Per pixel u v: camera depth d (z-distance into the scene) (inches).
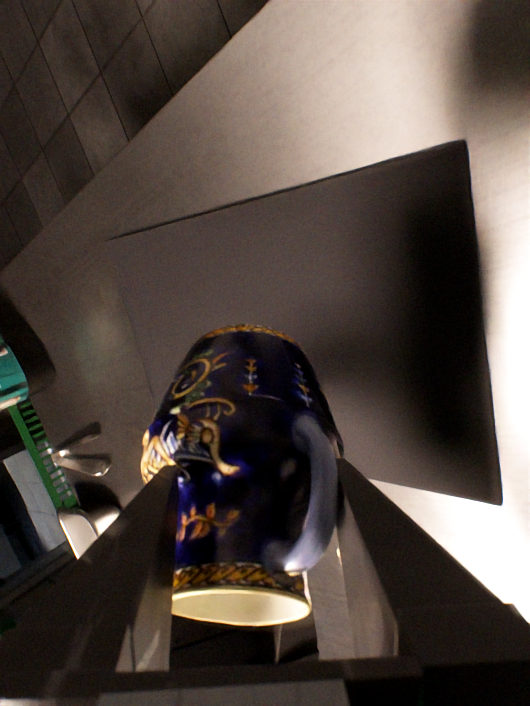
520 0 10.88
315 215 16.05
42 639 3.66
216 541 6.21
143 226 22.36
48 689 3.09
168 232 21.11
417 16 12.30
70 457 38.39
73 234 26.52
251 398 6.75
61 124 80.92
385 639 4.26
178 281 21.84
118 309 26.23
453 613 3.83
